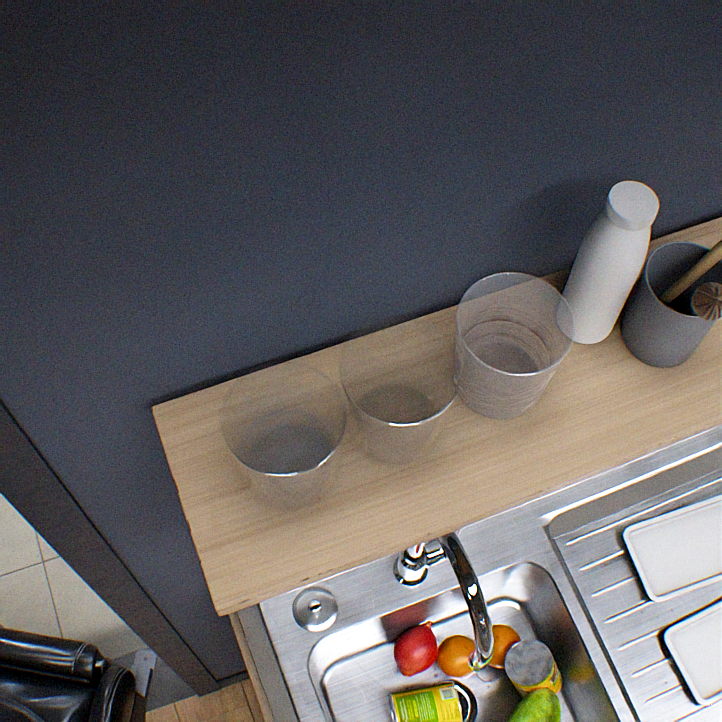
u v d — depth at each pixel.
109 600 1.327
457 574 1.055
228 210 0.691
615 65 0.706
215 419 0.839
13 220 0.614
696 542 1.424
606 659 1.340
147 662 2.211
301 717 1.307
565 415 0.837
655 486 1.474
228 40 0.552
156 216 0.667
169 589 1.405
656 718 1.301
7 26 0.484
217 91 0.585
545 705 1.353
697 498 1.466
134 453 0.973
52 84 0.530
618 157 0.823
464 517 0.792
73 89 0.539
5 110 0.533
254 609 1.389
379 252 0.816
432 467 0.815
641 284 0.801
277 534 0.787
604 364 0.861
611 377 0.855
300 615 1.374
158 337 0.802
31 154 0.570
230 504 0.800
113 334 0.773
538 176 0.803
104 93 0.551
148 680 2.168
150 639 1.583
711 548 1.419
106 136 0.582
